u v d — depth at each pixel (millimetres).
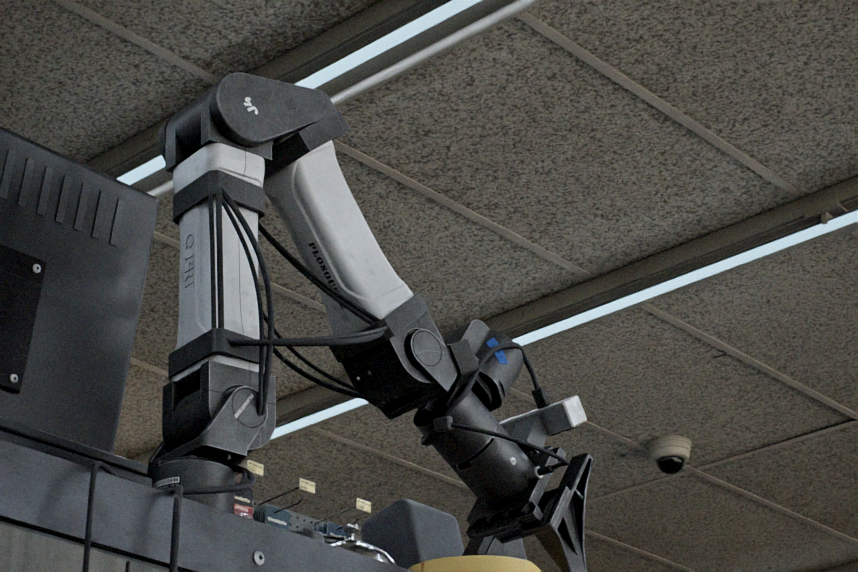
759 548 6554
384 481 5934
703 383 5245
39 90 3833
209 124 1514
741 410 5430
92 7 3580
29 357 1597
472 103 3906
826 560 6692
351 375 1603
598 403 5367
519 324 4765
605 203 4301
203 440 1390
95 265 1663
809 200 4258
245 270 1496
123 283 1683
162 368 5115
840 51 3744
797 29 3672
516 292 4715
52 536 1183
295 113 1565
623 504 6142
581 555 1637
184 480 1387
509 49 3725
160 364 5090
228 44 3697
